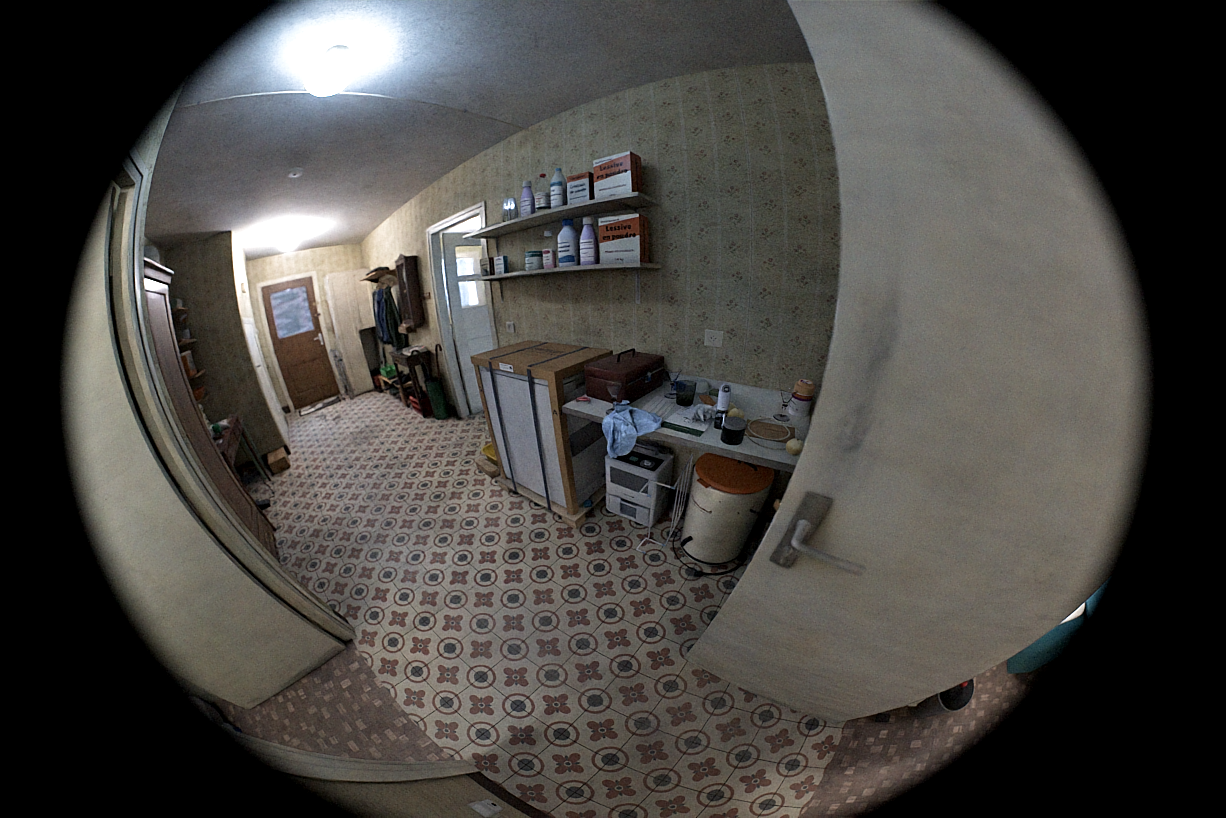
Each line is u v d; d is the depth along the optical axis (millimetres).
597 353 1465
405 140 1102
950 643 158
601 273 1442
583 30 475
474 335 2834
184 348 981
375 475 1944
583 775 314
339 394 3718
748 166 874
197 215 564
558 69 731
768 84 630
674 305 1302
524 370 1305
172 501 219
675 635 921
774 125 729
